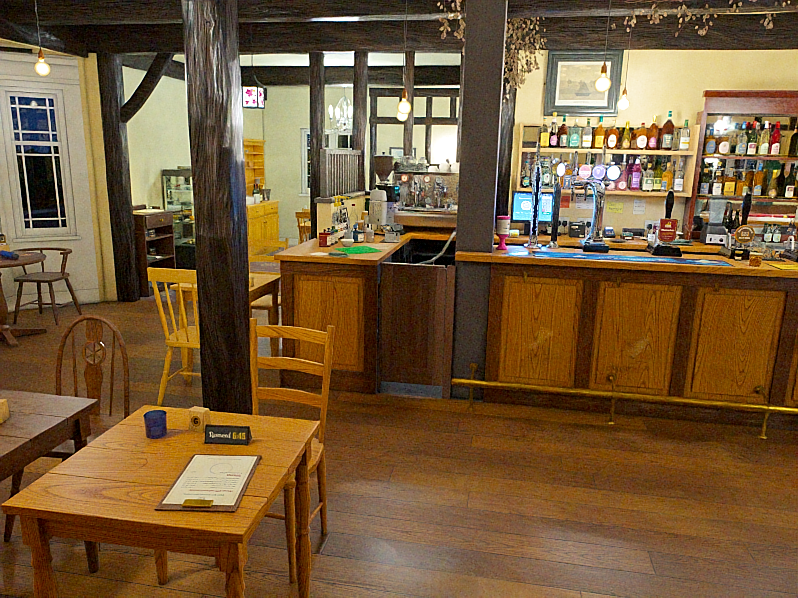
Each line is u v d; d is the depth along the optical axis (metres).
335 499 3.057
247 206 9.482
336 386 4.458
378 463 3.425
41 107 6.293
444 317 4.235
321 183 5.020
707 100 5.221
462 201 4.074
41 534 1.704
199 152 2.663
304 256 4.237
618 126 5.578
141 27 6.168
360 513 2.943
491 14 3.786
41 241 6.467
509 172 5.845
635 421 4.058
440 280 4.181
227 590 1.641
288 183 11.190
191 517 1.622
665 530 2.863
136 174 7.410
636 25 5.364
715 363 3.975
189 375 4.488
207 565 2.547
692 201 5.452
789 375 3.921
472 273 4.170
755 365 3.933
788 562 2.653
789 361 3.884
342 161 5.505
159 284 7.447
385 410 4.141
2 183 6.183
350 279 4.274
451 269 4.150
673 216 5.677
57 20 5.264
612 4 4.430
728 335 3.922
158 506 1.659
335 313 4.338
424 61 7.534
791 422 3.966
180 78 8.081
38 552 1.721
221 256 2.755
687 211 5.540
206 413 2.121
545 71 5.600
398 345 4.345
